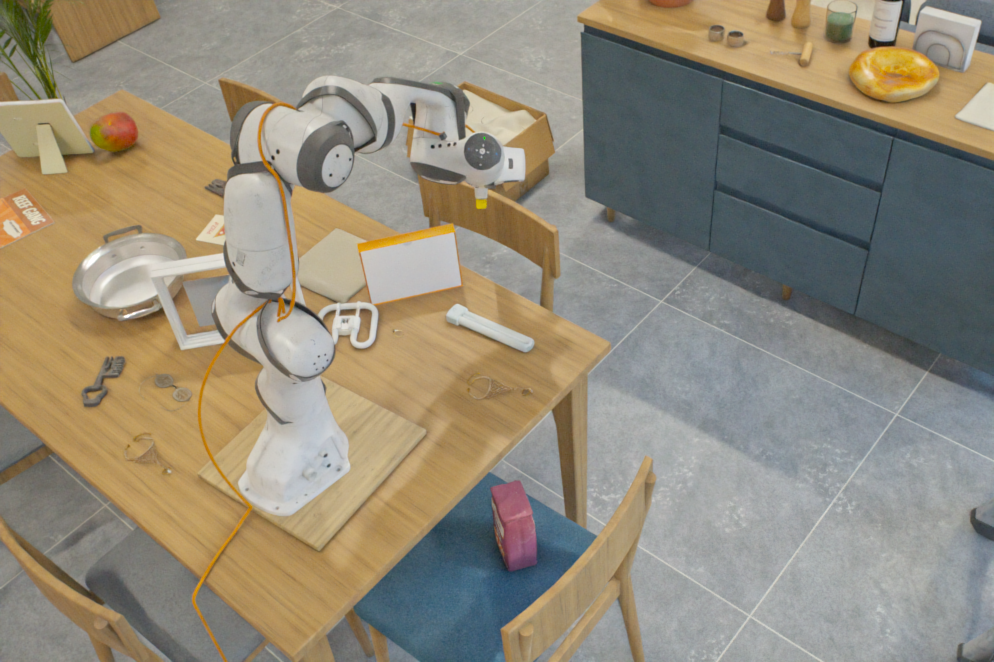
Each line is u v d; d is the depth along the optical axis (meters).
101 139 2.742
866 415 2.932
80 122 2.956
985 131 2.510
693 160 3.112
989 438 2.842
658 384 3.076
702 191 3.162
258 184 1.576
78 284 2.346
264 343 1.691
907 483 2.757
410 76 4.438
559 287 3.413
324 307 2.317
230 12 4.989
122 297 2.391
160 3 5.115
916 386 2.994
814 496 2.751
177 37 4.850
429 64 4.497
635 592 2.589
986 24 2.914
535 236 2.432
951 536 2.632
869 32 2.802
